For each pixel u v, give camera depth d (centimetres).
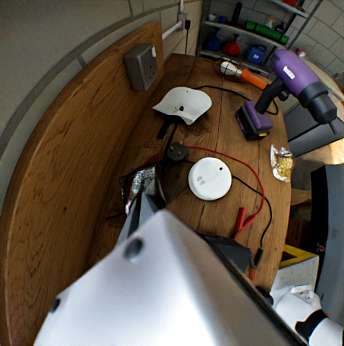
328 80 60.0
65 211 14.9
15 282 5.5
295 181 111.4
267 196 25.4
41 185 10.3
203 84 37.2
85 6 7.1
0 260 5.1
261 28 63.0
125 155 29.8
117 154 27.8
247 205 25.2
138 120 32.9
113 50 14.1
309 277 20.4
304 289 18.6
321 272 32.2
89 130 16.5
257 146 29.6
